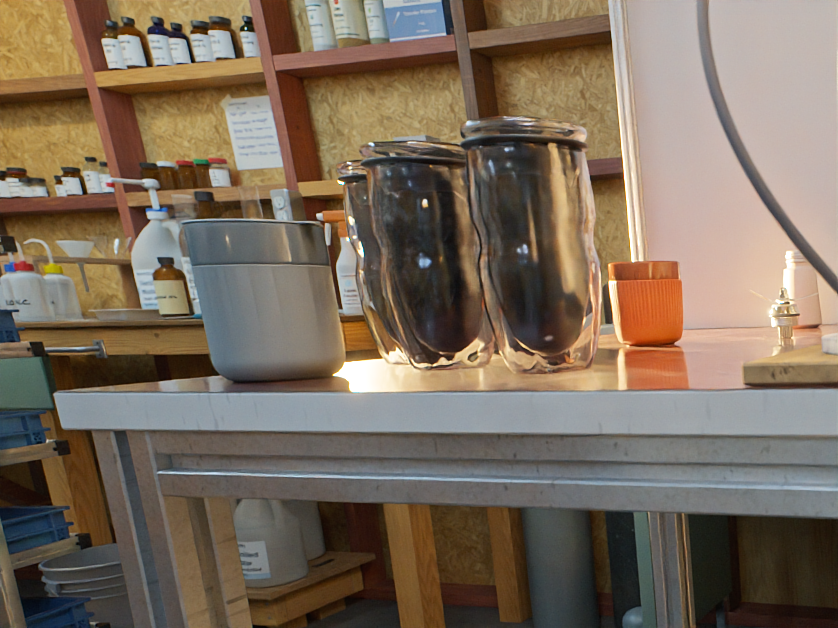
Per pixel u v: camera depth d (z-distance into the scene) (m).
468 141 0.591
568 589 2.300
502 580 2.476
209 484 0.616
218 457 0.623
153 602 0.660
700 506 0.506
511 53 2.308
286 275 0.635
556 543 2.268
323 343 0.660
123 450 0.638
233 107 2.621
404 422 0.544
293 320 0.641
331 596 2.592
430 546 2.138
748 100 1.292
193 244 0.624
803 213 1.302
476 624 2.498
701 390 0.480
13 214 2.907
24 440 1.668
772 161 1.300
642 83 1.336
